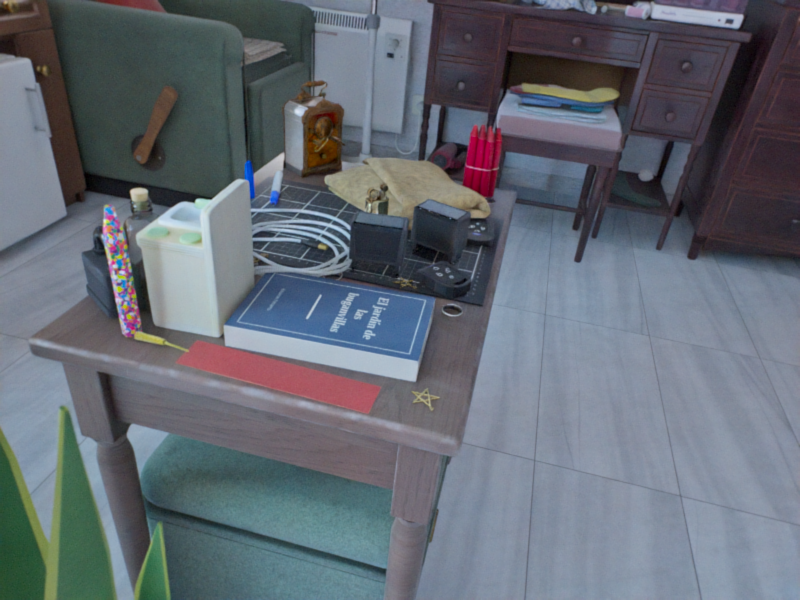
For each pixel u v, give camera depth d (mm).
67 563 185
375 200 714
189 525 743
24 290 1641
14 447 1190
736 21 1840
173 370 523
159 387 571
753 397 1546
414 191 826
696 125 1990
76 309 584
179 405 578
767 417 1484
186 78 1870
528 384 1503
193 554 777
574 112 1899
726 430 1429
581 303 1863
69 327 559
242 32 2386
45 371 1380
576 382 1528
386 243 664
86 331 557
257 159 2121
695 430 1419
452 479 1223
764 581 1096
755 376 1624
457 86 2061
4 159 1694
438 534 1110
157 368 524
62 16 1862
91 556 195
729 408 1500
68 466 167
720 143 2107
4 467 278
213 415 574
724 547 1149
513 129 1892
